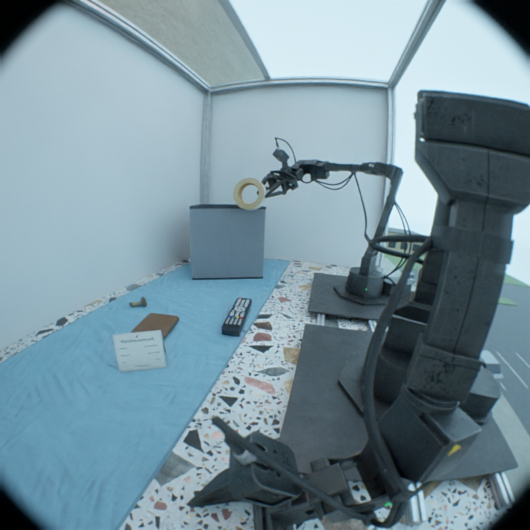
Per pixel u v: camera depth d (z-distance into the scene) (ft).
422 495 0.525
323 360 1.405
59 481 0.500
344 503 0.397
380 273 2.417
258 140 3.686
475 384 0.840
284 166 2.498
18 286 1.286
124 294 2.397
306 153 3.557
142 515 0.502
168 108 2.753
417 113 0.363
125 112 2.064
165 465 0.737
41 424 0.719
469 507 0.423
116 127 2.015
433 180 0.400
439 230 0.404
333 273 3.520
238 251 2.964
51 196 1.497
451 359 0.362
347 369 1.273
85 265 2.003
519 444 1.886
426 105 0.343
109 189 2.160
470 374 0.341
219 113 3.686
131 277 2.723
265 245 4.236
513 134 0.258
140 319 1.910
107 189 2.132
